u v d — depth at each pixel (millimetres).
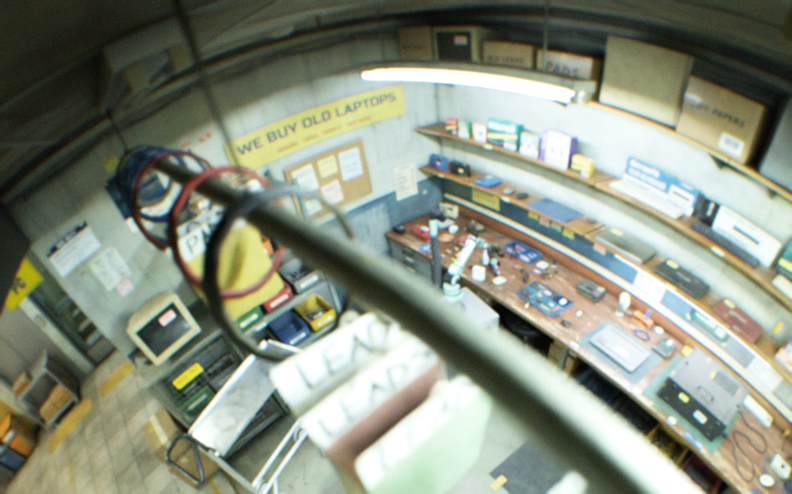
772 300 1455
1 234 712
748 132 758
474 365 136
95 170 1033
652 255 1830
